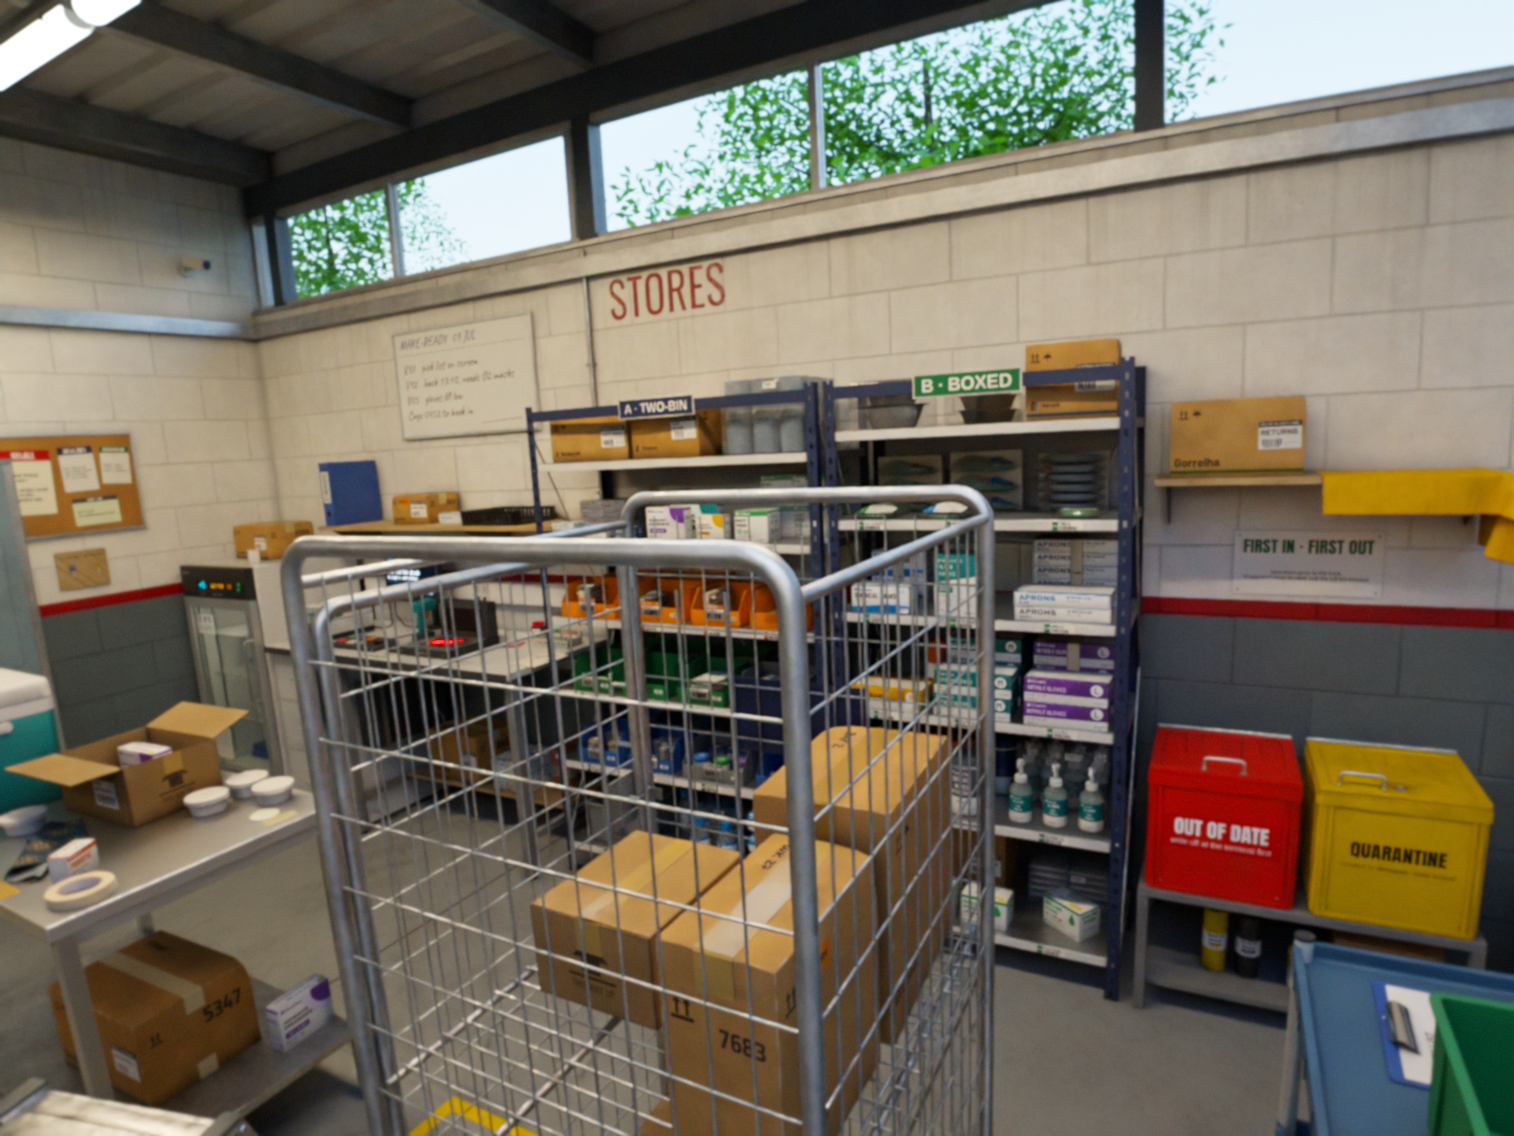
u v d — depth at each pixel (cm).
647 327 348.3
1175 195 252.6
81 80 345.4
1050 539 267.2
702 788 315.4
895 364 302.4
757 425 286.0
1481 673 236.7
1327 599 252.1
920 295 294.0
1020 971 272.8
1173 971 252.1
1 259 364.4
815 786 116.2
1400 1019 112.4
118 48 321.9
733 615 297.4
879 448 308.3
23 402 374.7
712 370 337.5
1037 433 283.7
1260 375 250.4
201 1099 201.0
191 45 309.5
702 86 323.3
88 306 396.1
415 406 417.4
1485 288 221.6
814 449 270.8
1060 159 265.7
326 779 104.9
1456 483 208.3
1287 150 233.3
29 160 371.3
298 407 463.0
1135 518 245.2
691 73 322.3
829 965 93.5
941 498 129.9
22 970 294.7
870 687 277.6
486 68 366.2
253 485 472.6
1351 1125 97.7
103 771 200.6
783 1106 85.0
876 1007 91.6
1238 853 232.1
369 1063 111.4
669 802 352.7
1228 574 263.8
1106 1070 227.3
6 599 336.9
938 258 288.9
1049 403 239.6
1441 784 215.6
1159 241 256.8
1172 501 267.8
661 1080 176.2
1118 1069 227.4
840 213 297.1
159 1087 198.0
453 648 359.8
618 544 75.8
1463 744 241.6
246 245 462.9
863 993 103.1
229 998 214.2
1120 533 232.2
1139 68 253.4
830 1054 94.7
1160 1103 214.5
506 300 380.7
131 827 205.6
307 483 470.3
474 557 84.4
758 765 318.2
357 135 416.0
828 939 93.1
